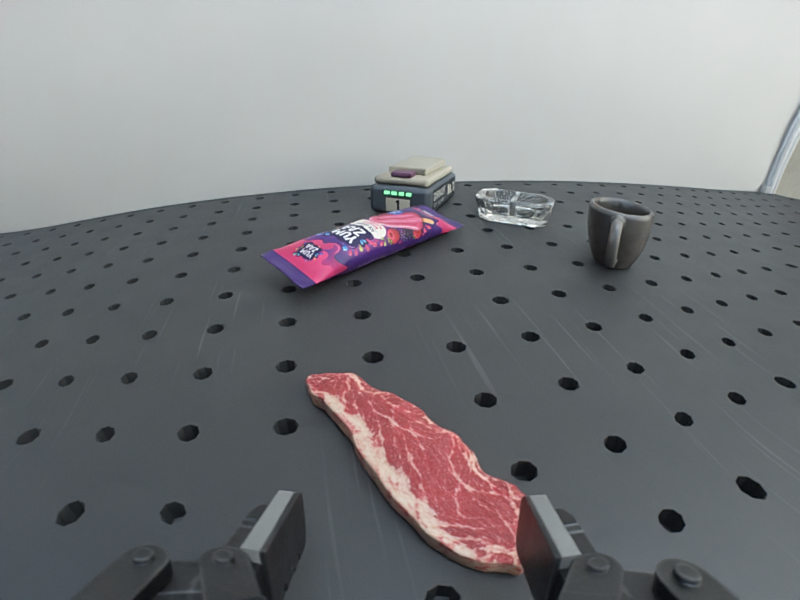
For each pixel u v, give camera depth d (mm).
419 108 589
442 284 335
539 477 169
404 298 315
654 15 564
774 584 116
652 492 153
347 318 290
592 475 167
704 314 287
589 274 352
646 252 402
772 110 694
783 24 613
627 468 167
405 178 480
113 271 368
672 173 719
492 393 221
